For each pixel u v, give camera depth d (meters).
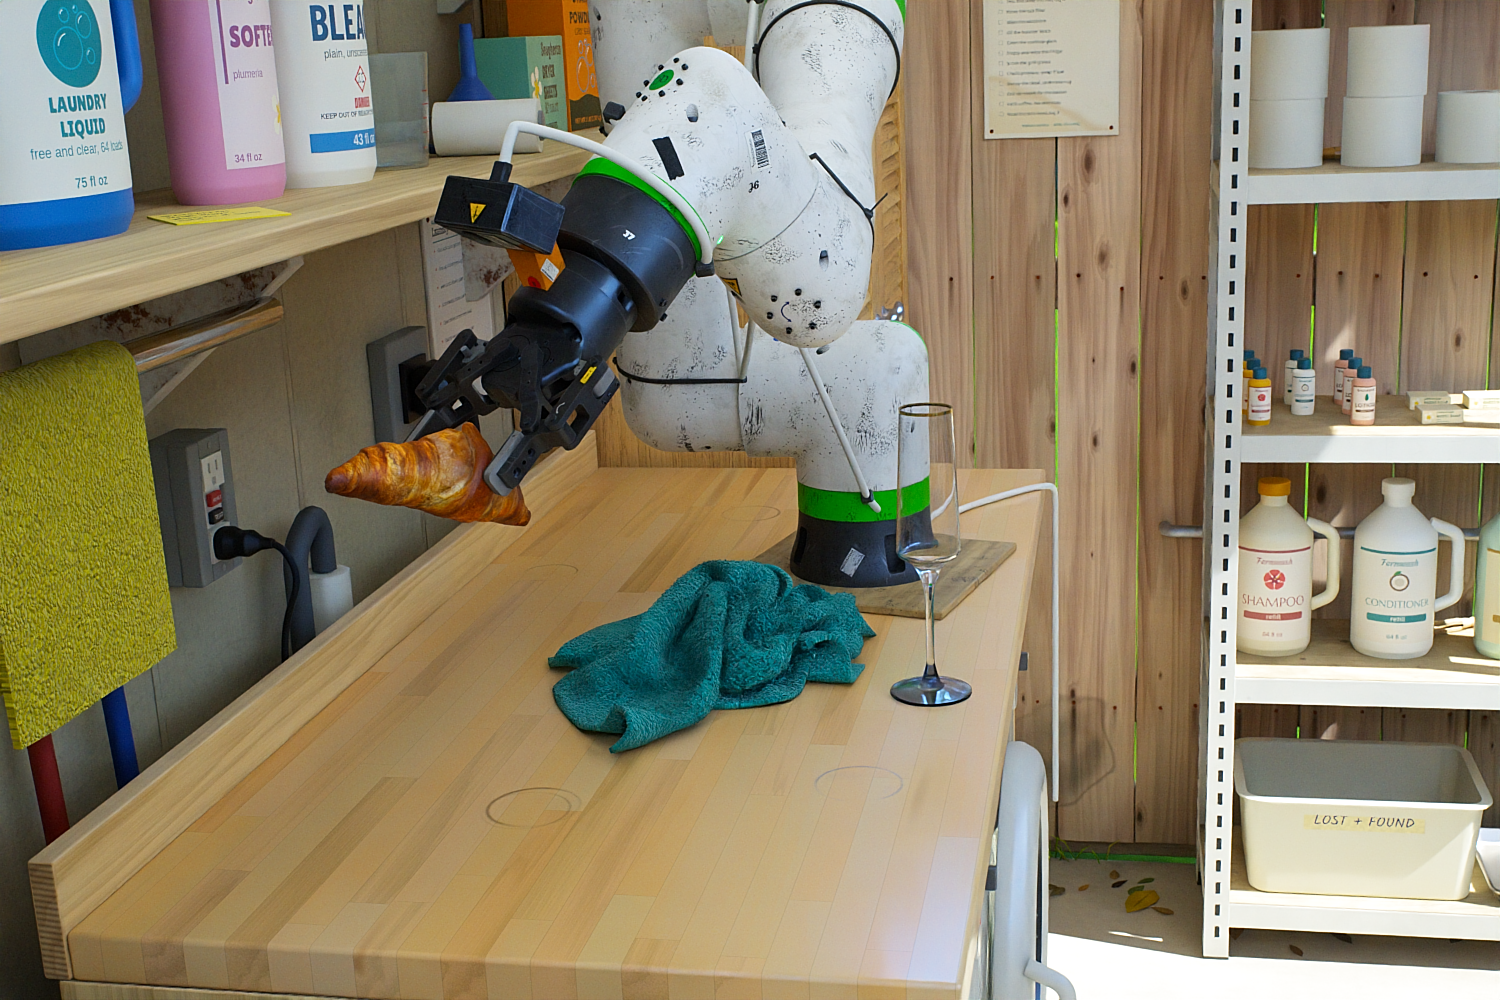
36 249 1.072
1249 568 2.841
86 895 1.206
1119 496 3.101
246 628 1.682
